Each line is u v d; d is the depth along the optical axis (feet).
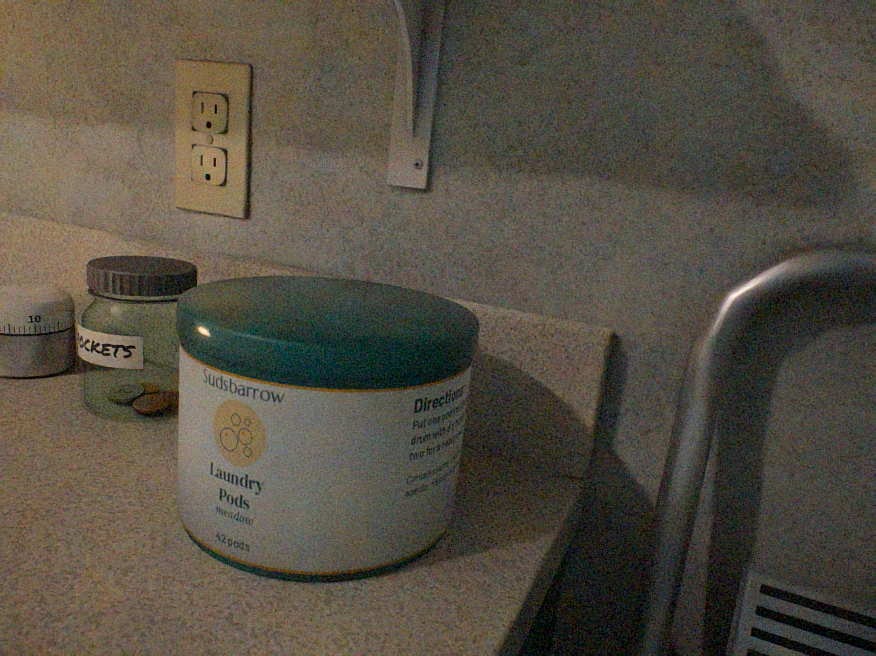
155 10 1.736
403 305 1.179
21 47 1.936
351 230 1.637
